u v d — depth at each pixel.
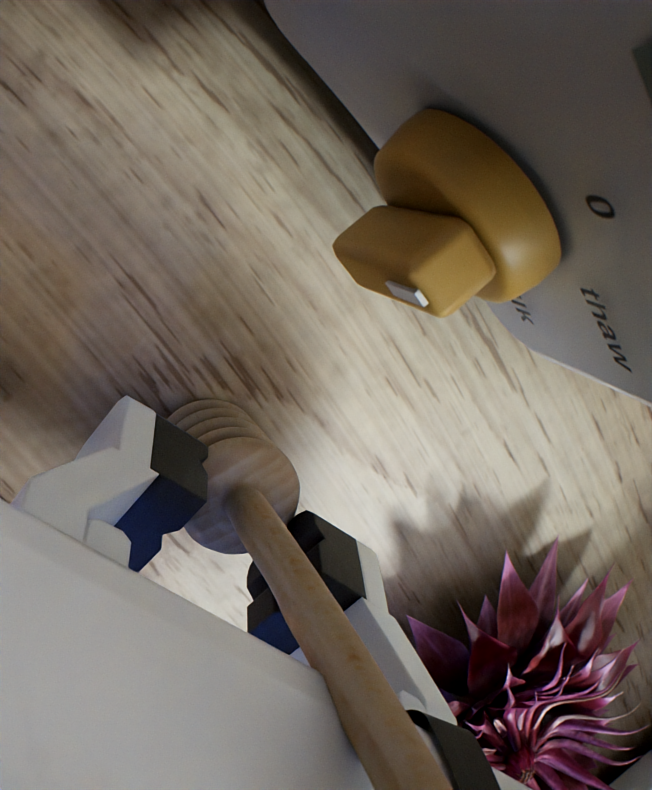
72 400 0.145
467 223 0.078
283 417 0.150
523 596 0.158
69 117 0.121
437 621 0.175
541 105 0.062
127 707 0.066
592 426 0.155
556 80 0.057
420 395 0.149
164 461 0.111
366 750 0.074
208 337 0.141
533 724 0.164
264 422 0.150
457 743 0.091
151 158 0.126
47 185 0.127
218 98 0.121
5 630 0.065
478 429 0.154
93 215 0.130
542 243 0.078
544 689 0.151
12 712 0.060
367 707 0.077
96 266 0.134
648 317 0.073
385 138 0.103
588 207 0.069
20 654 0.064
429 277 0.079
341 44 0.087
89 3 0.111
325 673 0.085
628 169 0.058
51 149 0.124
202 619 0.080
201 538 0.131
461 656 0.169
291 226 0.133
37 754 0.059
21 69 0.116
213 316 0.140
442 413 0.152
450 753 0.087
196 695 0.072
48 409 0.145
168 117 0.122
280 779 0.071
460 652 0.168
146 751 0.065
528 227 0.076
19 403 0.144
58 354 0.141
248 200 0.130
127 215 0.130
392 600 0.171
